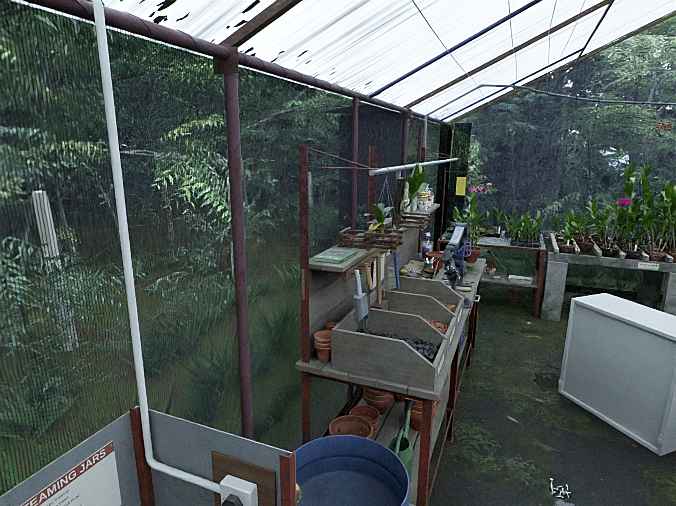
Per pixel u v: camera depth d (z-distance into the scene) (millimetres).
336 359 1897
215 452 1056
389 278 2452
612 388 2923
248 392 1723
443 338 1999
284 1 1310
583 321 3090
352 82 2452
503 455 2639
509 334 4343
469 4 2017
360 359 1850
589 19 3333
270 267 1883
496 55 3258
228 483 1021
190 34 1335
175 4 1167
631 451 2683
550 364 3747
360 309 1867
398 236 1888
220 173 1503
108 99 917
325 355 1967
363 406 2489
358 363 1858
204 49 1303
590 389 3082
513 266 4993
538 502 2291
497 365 3733
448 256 2687
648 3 3633
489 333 4342
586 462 2585
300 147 1751
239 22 1339
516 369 3668
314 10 1500
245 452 1022
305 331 1939
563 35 3502
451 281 2722
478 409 3101
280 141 1853
